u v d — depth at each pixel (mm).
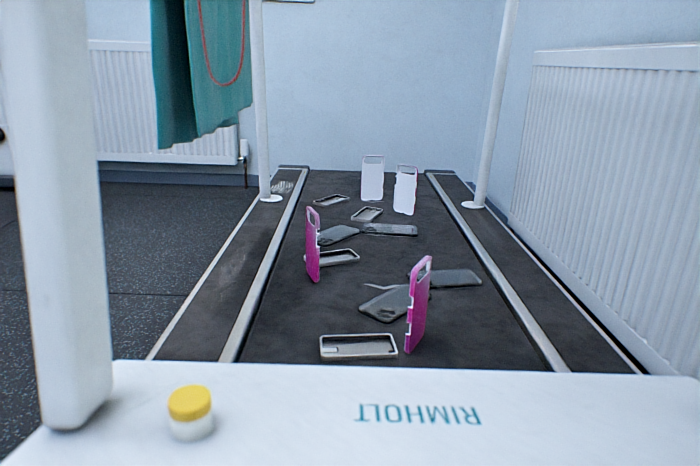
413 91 2359
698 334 750
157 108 762
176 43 821
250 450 461
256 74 1413
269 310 922
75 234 450
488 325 897
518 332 877
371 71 2326
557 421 528
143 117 2306
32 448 453
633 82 952
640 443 493
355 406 544
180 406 464
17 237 1728
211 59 844
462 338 852
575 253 1159
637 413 550
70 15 431
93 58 2216
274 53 2298
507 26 1352
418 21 2248
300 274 1080
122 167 2494
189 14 714
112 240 1732
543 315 925
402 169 2496
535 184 1420
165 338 812
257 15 1342
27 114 405
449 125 2417
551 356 800
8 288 1360
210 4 821
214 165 2490
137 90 2266
